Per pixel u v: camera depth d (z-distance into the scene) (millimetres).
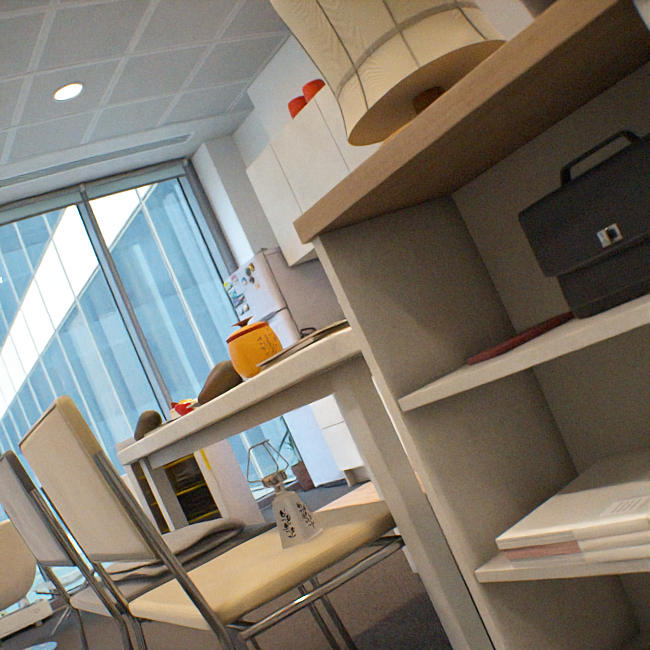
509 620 1034
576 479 1060
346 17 929
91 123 4983
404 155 871
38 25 3591
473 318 1158
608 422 1098
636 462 988
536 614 1059
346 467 4992
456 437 1080
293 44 5043
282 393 1379
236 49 4897
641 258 772
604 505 876
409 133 853
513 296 1176
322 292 5447
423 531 1173
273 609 2770
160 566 1567
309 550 1187
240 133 6316
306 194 4933
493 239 1172
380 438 1185
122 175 6071
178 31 4329
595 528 825
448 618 1169
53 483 1282
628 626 1141
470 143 913
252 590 1097
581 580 1118
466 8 891
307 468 5628
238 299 5639
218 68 5060
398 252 1125
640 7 595
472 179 1163
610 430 1099
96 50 4108
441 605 1173
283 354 1301
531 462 1134
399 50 889
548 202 850
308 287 5404
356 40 933
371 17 902
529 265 1132
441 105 802
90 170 5747
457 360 1120
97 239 5911
